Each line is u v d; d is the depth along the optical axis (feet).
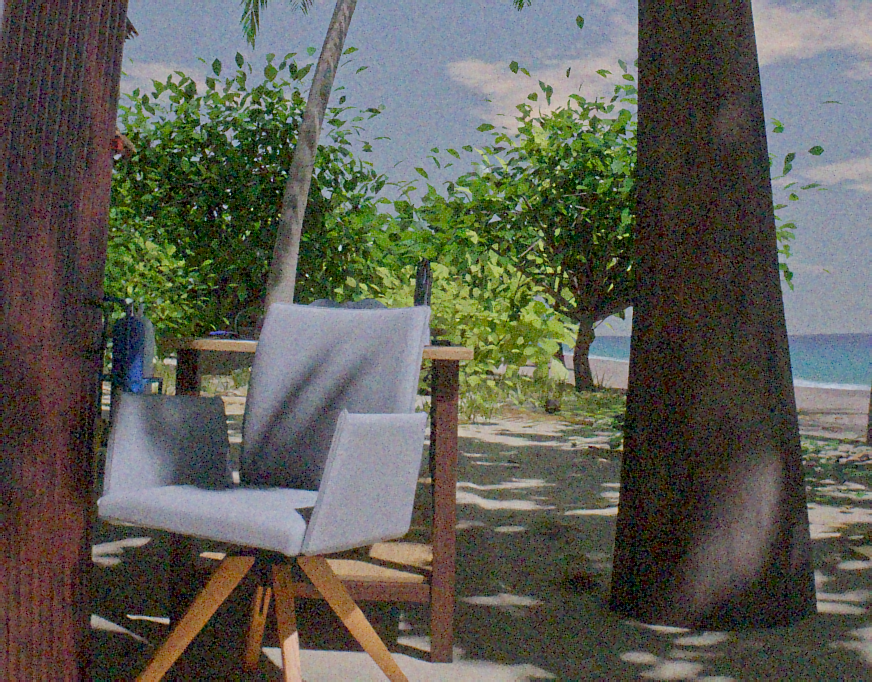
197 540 12.565
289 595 6.445
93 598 9.354
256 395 7.867
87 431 6.999
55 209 6.766
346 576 8.291
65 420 6.711
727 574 9.360
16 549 5.997
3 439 6.011
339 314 8.029
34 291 6.471
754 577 9.377
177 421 7.365
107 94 7.516
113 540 12.117
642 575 9.744
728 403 9.947
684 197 10.728
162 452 7.143
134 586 9.983
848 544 12.743
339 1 45.783
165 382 45.875
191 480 7.318
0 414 5.988
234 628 8.790
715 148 10.787
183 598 8.120
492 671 7.883
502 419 34.420
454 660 8.164
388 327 7.743
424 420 7.115
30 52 6.523
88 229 7.172
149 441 7.062
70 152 6.984
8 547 5.914
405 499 6.932
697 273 10.439
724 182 10.689
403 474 6.872
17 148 6.349
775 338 10.394
